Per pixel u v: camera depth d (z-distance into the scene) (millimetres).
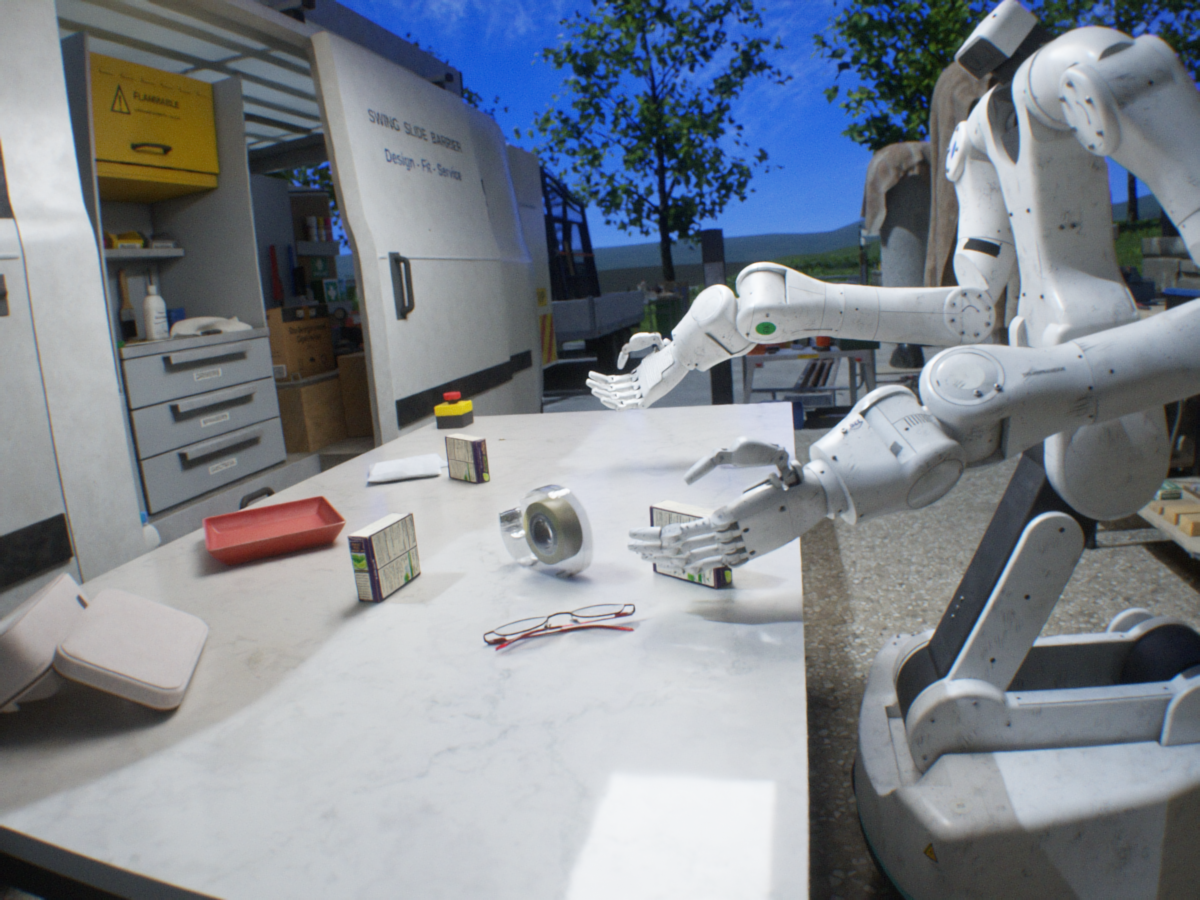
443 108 2871
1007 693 960
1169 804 784
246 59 2438
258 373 2264
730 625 659
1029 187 845
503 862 391
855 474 638
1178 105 590
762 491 648
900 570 2522
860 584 2449
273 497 1267
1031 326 950
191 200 2289
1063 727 920
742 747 479
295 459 2461
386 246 2259
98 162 1782
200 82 2134
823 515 675
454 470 1283
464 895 367
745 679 565
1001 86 925
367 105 2275
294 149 4025
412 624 717
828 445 662
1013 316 4953
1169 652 951
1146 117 604
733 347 1158
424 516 1082
